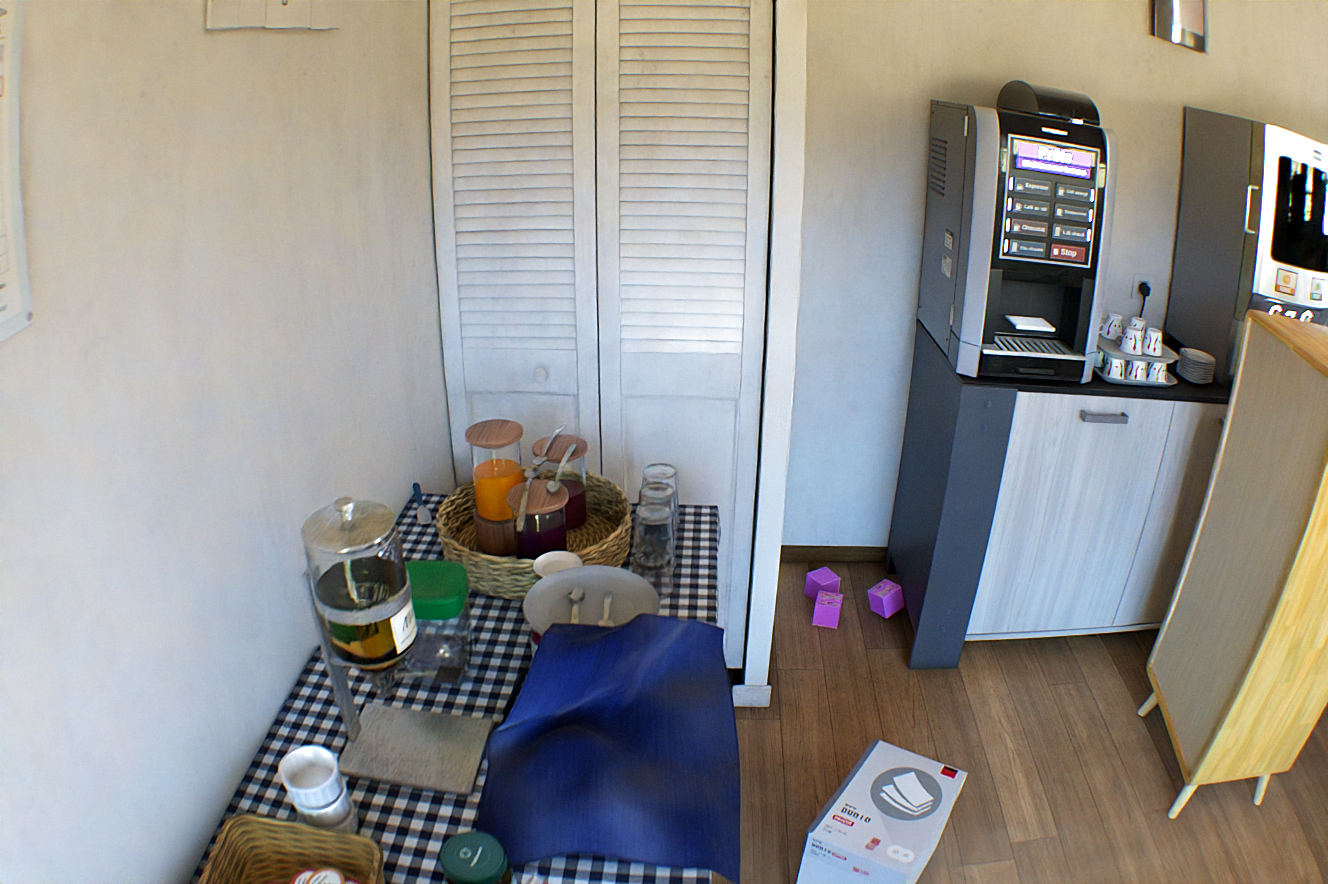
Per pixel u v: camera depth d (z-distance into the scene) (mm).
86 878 540
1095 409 1911
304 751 845
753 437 1861
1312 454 1201
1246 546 1465
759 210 1654
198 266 845
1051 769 1820
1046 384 1906
